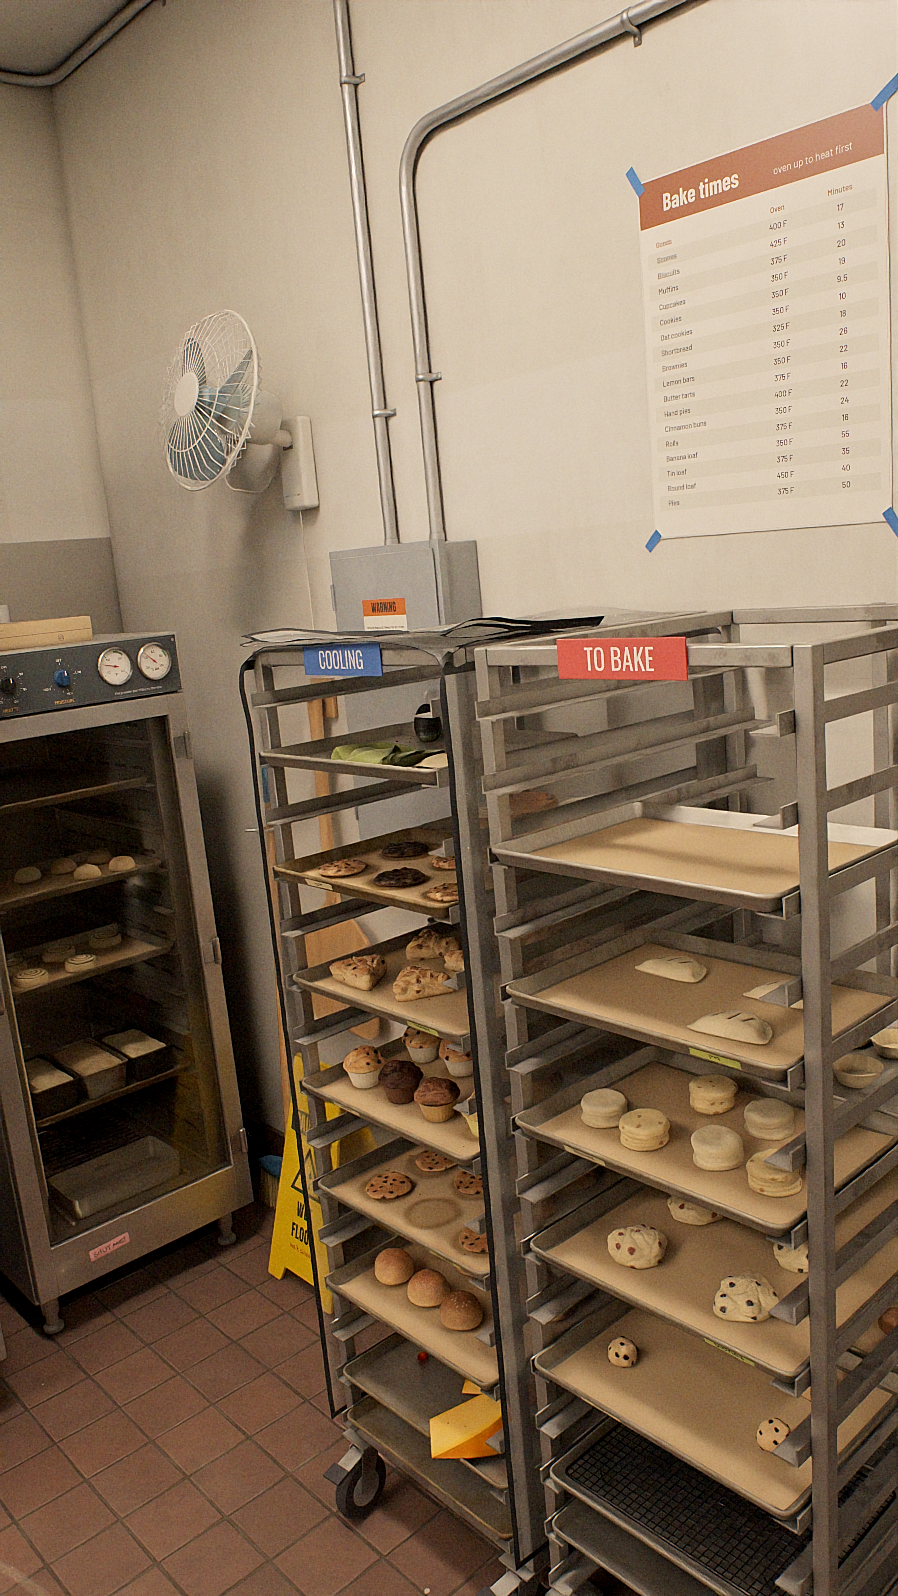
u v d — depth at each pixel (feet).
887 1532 5.333
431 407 8.153
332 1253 7.267
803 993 4.268
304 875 6.398
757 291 6.183
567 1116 5.626
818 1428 4.624
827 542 6.193
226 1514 7.649
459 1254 6.289
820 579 6.268
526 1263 5.821
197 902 10.043
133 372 11.143
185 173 9.856
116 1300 10.135
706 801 6.174
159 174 10.150
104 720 9.313
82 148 11.031
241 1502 7.740
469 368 7.868
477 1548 7.202
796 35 5.736
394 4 7.691
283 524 9.818
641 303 6.748
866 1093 4.898
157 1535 7.511
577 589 7.559
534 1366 5.821
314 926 6.847
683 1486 5.819
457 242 7.714
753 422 6.363
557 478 7.493
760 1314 4.980
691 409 6.638
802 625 6.405
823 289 5.909
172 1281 10.351
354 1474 7.416
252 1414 8.578
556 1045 5.680
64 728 9.092
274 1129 12.053
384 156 8.054
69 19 10.034
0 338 11.176
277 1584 7.061
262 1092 12.125
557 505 7.539
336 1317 7.399
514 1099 5.629
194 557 10.985
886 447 5.838
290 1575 7.116
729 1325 5.003
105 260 11.120
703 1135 5.095
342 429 8.992
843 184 5.716
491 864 5.272
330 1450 8.151
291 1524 7.517
